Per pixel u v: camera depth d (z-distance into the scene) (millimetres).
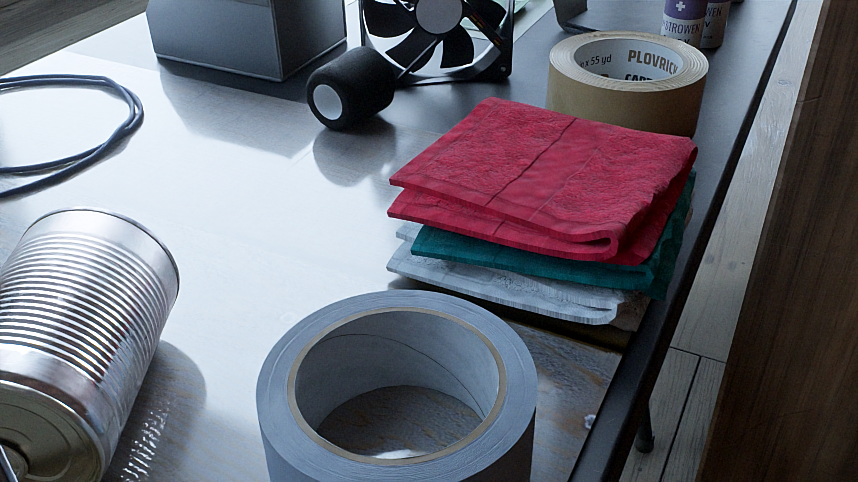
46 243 344
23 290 318
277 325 411
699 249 484
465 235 425
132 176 536
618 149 457
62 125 599
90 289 328
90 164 550
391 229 481
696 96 548
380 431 353
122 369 322
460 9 624
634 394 372
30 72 680
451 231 429
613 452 345
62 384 290
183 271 450
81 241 347
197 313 420
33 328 301
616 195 414
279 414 301
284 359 326
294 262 455
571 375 379
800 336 433
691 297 1588
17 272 329
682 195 446
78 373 298
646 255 385
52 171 543
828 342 427
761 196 1886
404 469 280
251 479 333
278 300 428
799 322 429
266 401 307
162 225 488
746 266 1667
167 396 372
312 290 434
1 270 342
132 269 352
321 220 490
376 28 632
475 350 341
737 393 472
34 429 297
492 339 334
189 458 342
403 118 605
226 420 359
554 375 379
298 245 468
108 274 339
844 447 458
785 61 2528
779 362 448
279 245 469
